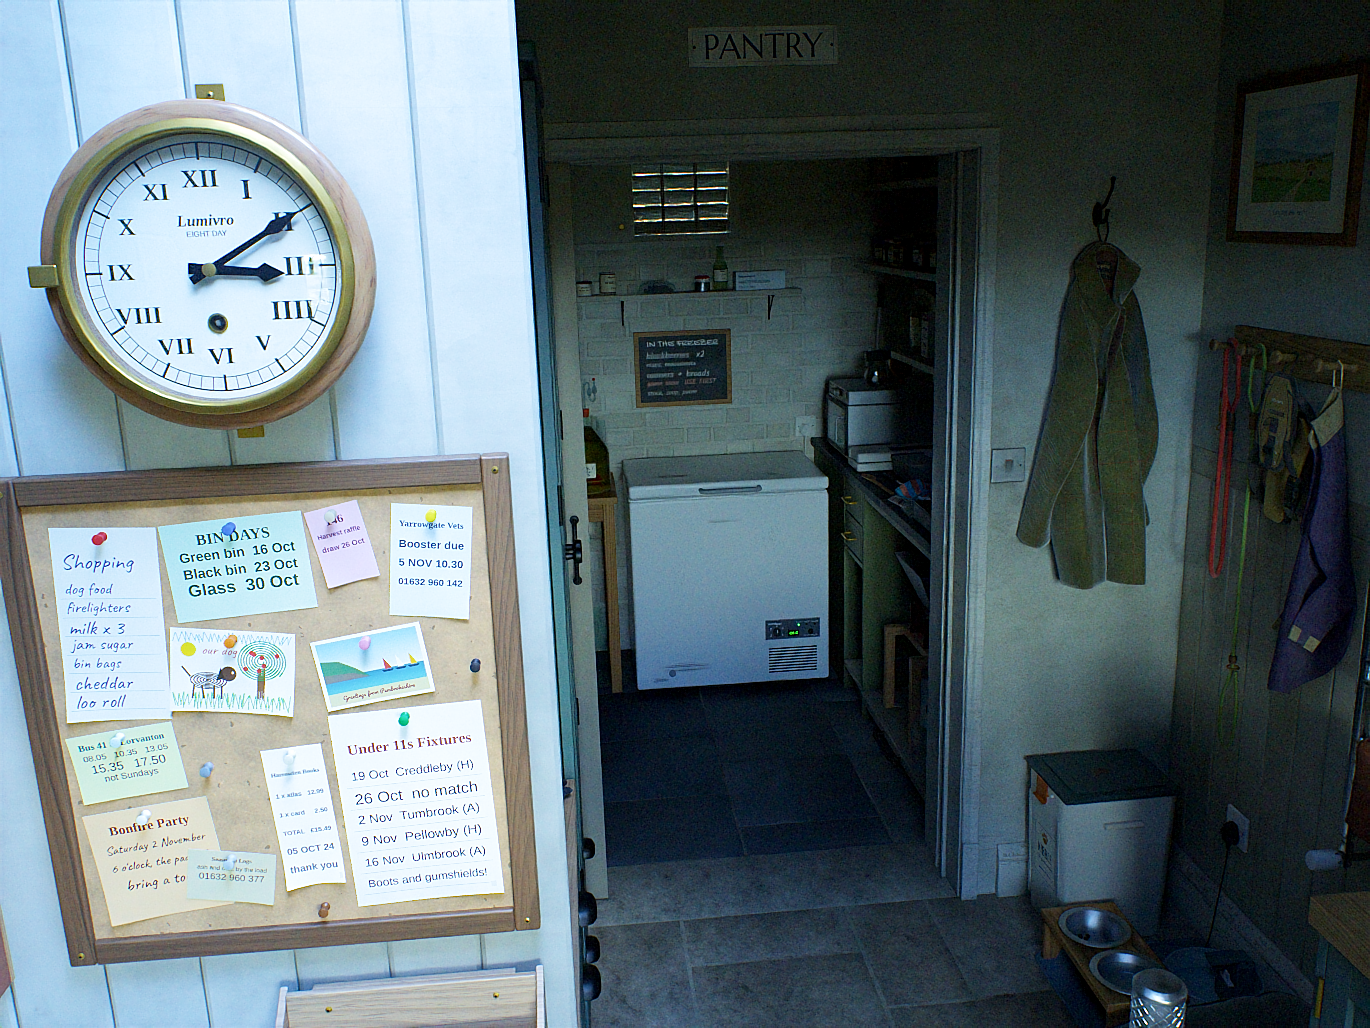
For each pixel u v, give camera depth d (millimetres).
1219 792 2929
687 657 4582
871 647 4288
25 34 993
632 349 4827
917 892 3245
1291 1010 2448
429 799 1178
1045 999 2790
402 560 1117
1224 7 2718
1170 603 3072
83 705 1118
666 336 4814
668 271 4766
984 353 2845
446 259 1070
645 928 3122
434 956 1236
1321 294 2426
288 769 1155
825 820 3650
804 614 4586
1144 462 2846
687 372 4858
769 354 4886
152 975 1211
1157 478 2985
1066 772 3001
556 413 2311
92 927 1174
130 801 1149
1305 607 2376
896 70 2687
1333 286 2386
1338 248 2364
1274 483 2516
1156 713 3145
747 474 4537
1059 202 2795
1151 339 2897
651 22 2613
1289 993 2635
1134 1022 1444
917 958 2959
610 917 3177
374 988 1204
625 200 4653
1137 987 1433
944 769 3236
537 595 1153
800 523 4496
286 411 1020
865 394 4410
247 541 1098
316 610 1121
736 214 4721
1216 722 2932
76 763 1133
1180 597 3071
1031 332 2863
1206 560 2939
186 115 954
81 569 1090
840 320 4881
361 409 1094
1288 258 2530
